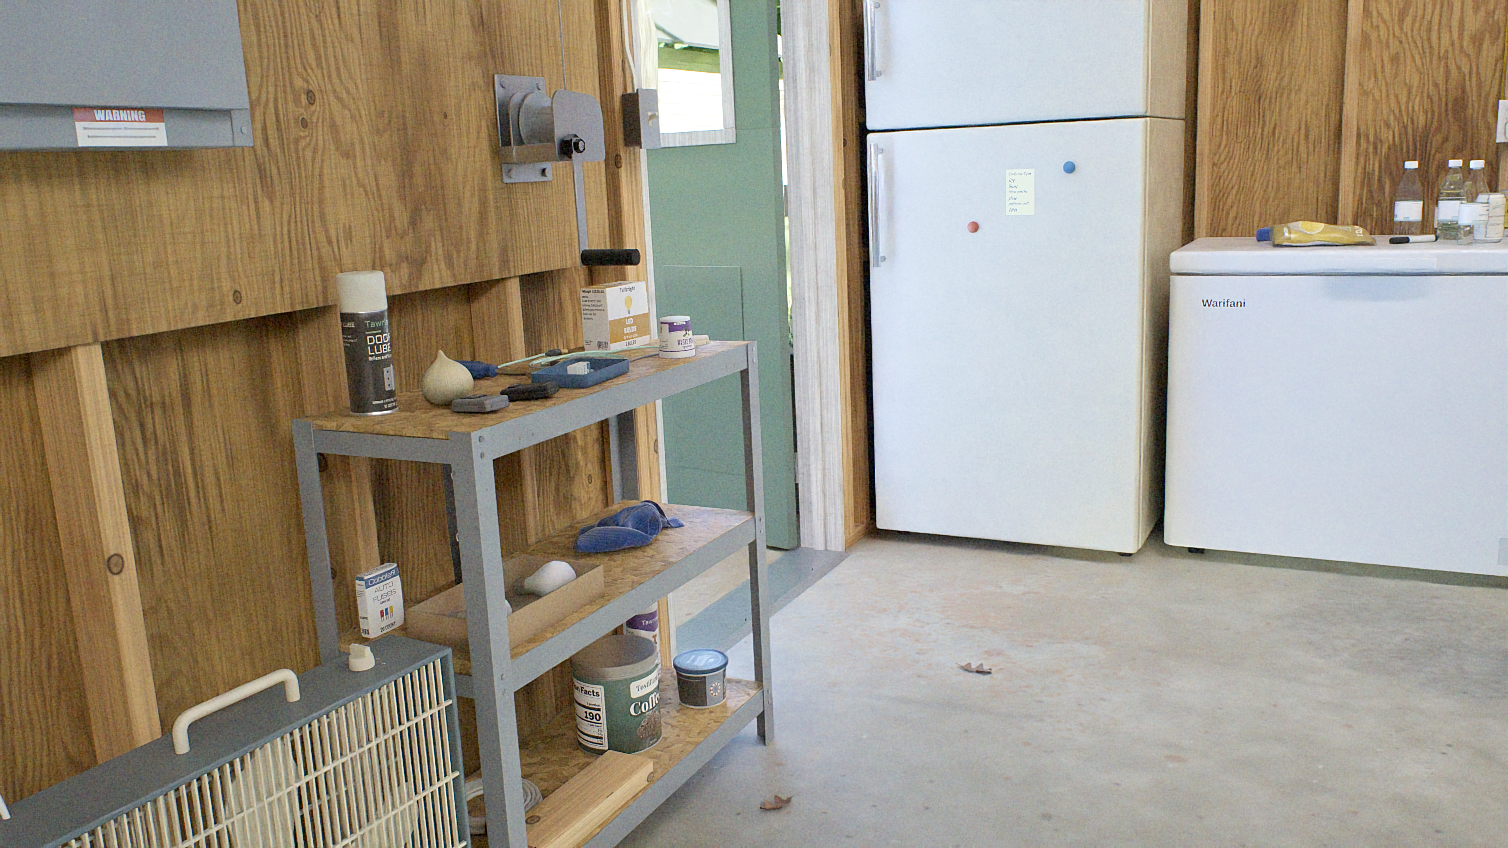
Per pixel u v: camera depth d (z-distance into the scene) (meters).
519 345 2.189
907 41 3.342
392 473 2.047
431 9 1.926
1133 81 3.105
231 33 1.448
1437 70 3.551
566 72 2.250
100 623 1.525
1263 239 3.444
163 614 1.670
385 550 2.042
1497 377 2.971
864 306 3.887
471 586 1.632
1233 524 3.319
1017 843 2.041
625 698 2.127
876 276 3.520
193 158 1.556
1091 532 3.389
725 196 3.504
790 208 3.443
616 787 1.965
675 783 2.112
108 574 1.499
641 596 1.980
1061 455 3.383
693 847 2.073
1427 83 3.569
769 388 3.541
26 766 1.508
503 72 2.090
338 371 1.818
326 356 1.822
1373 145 3.662
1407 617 2.927
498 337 2.181
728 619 3.087
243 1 1.611
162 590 1.666
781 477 3.577
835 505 3.569
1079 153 3.199
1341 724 2.406
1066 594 3.181
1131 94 3.113
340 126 1.772
